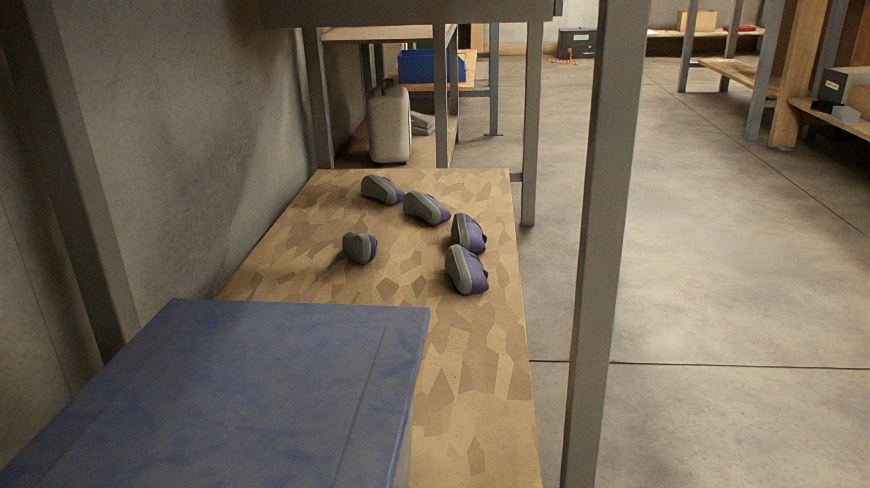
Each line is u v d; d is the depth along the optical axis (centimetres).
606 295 66.5
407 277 112.7
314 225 136.6
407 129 189.1
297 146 165.4
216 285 115.9
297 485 42.0
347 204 147.9
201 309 64.5
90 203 67.9
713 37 475.3
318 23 116.7
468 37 490.3
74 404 50.9
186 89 103.7
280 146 151.6
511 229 131.2
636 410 104.2
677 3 467.0
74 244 69.3
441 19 114.5
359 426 47.4
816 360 115.4
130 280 87.7
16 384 66.4
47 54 61.1
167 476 43.1
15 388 66.3
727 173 214.2
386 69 312.8
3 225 64.5
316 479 42.4
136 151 89.0
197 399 50.7
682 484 89.4
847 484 88.5
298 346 57.3
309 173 176.9
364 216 140.5
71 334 75.2
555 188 205.5
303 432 46.7
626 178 60.7
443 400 80.8
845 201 187.2
